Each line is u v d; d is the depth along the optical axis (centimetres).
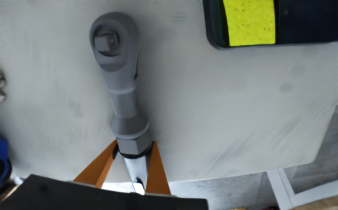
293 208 29.3
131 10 13.9
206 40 14.8
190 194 158.7
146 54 16.0
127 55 12.6
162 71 16.8
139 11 13.9
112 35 11.6
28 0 13.6
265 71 15.7
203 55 15.6
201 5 13.2
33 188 9.6
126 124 16.2
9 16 14.6
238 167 23.4
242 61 15.5
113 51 12.9
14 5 14.0
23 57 17.0
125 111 15.7
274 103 17.4
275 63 15.1
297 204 29.4
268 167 23.1
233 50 15.0
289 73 15.5
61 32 15.3
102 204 9.6
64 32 15.3
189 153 22.5
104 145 23.3
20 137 25.1
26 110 21.5
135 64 14.2
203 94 17.7
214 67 16.1
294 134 19.5
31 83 18.9
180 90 17.7
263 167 23.1
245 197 157.4
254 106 17.9
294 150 20.9
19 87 19.4
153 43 15.4
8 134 25.1
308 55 14.2
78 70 17.5
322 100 16.5
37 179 10.4
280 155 21.6
